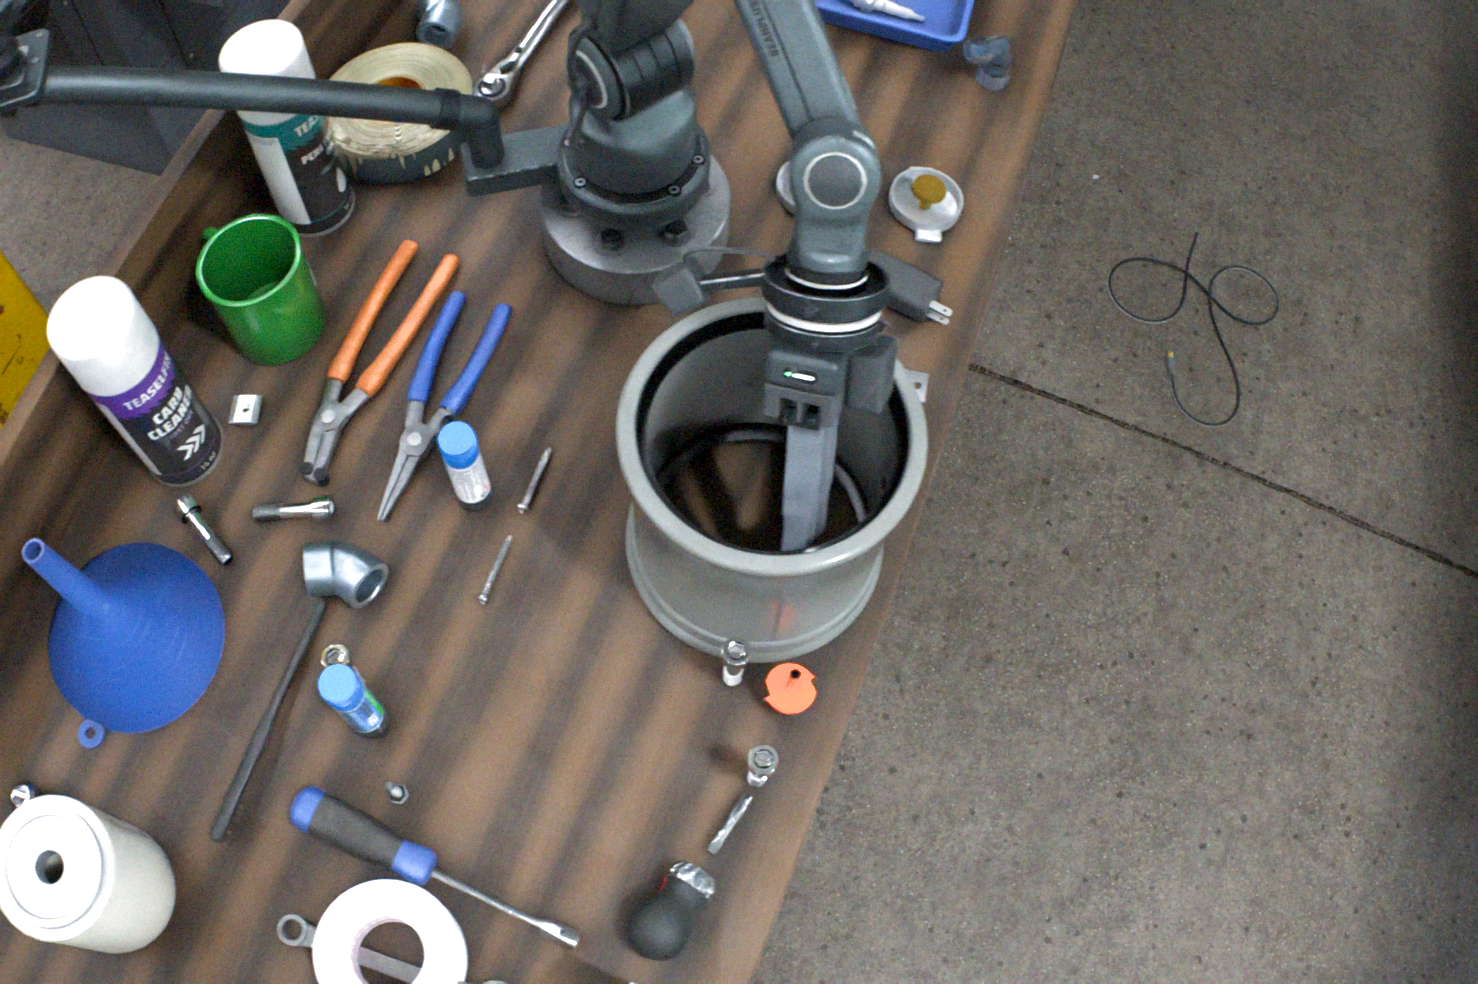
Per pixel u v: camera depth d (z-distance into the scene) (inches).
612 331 37.72
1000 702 69.83
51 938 26.37
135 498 35.58
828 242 25.06
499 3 42.66
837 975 64.50
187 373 37.07
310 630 33.91
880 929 65.38
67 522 34.99
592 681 33.98
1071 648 71.00
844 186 24.06
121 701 32.21
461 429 32.38
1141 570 72.77
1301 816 67.64
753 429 35.93
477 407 36.75
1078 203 82.10
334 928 30.33
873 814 67.54
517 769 33.11
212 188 36.10
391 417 36.60
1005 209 39.75
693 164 35.09
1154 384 77.23
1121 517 73.93
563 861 32.29
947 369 37.53
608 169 33.61
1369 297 80.57
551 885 32.07
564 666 34.11
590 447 36.37
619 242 36.29
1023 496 74.23
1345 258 81.69
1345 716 69.79
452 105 32.69
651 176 33.87
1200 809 67.79
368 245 38.74
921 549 72.90
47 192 81.50
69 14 65.30
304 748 33.13
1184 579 72.63
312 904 31.68
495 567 34.77
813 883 66.20
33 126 80.31
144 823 32.24
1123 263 80.26
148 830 32.18
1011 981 64.43
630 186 34.14
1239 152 84.65
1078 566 72.76
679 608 32.96
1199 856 66.84
